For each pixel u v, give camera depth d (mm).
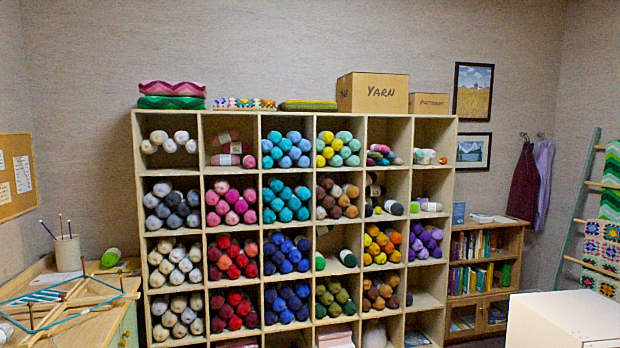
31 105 1971
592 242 2476
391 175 2472
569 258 2612
